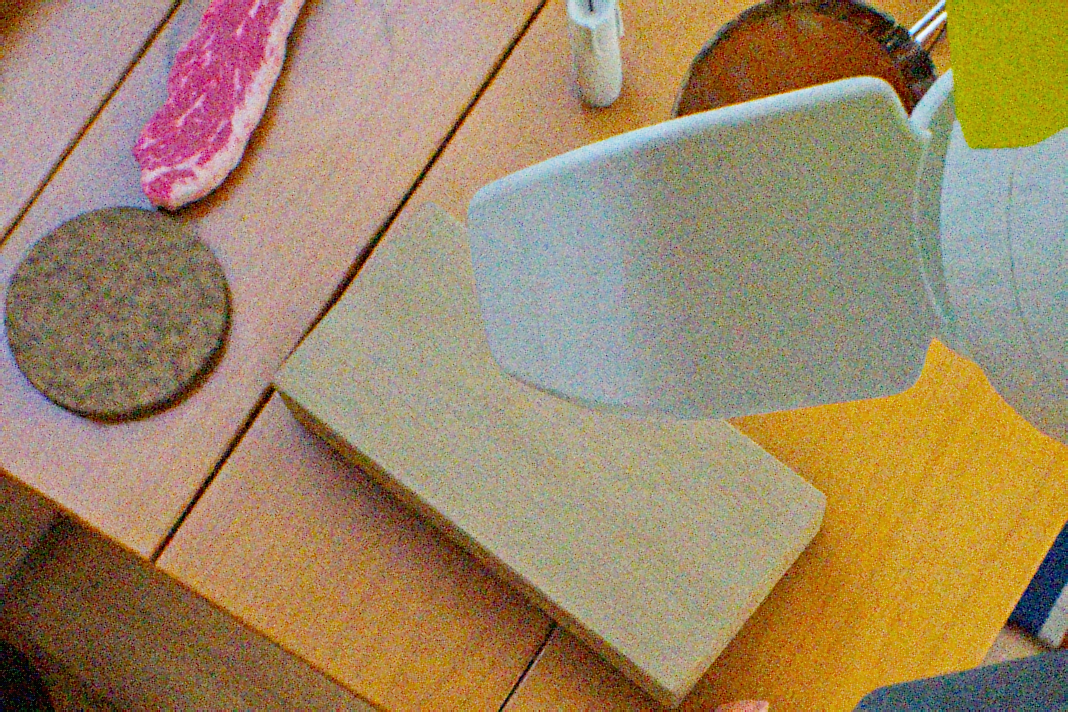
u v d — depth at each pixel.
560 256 0.301
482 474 0.665
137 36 0.746
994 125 0.256
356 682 0.689
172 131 0.724
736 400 0.301
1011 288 0.260
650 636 0.652
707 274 0.292
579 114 0.736
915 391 0.710
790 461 0.705
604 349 0.301
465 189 0.730
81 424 0.712
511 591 0.696
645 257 0.291
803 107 0.291
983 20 0.251
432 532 0.701
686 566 0.658
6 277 0.725
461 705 0.687
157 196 0.718
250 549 0.701
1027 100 0.247
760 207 0.292
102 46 0.745
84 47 0.745
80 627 1.469
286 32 0.740
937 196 0.313
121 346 0.711
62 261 0.719
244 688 1.456
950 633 0.691
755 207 0.292
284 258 0.725
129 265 0.718
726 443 0.667
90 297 0.716
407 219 0.728
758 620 0.692
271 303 0.721
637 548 0.659
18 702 1.450
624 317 0.296
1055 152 0.243
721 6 0.745
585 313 0.301
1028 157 0.250
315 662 0.691
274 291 0.722
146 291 0.716
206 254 0.719
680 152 0.285
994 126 0.257
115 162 0.734
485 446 0.668
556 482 0.665
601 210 0.291
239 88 0.729
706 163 0.287
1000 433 0.706
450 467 0.666
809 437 0.707
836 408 0.709
